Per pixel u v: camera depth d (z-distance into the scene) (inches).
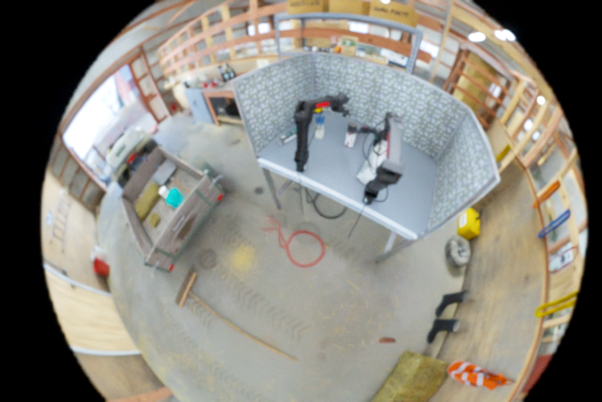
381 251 65.54
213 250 65.41
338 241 67.47
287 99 41.61
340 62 34.91
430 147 43.57
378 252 65.43
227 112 92.94
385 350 49.03
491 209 53.55
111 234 66.71
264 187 78.34
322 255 65.16
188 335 48.96
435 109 32.34
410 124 41.67
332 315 55.80
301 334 52.84
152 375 31.44
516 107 55.90
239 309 55.94
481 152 18.63
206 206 54.72
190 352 45.55
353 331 53.06
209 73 76.16
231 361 46.47
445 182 33.26
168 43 41.97
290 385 43.55
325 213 72.56
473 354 27.03
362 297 58.33
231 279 60.68
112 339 24.35
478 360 22.90
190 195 45.54
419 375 32.74
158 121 120.73
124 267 58.02
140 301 51.59
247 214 72.46
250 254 65.09
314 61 37.61
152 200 54.79
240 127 101.21
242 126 101.61
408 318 53.83
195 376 40.35
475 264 53.87
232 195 76.78
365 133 49.12
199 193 48.64
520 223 30.48
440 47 21.50
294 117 29.43
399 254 64.89
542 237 16.57
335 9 19.96
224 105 90.19
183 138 102.80
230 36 46.47
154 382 28.17
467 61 34.62
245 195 76.62
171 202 51.82
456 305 53.69
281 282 60.82
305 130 31.13
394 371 43.15
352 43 31.26
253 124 36.94
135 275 57.15
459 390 19.95
